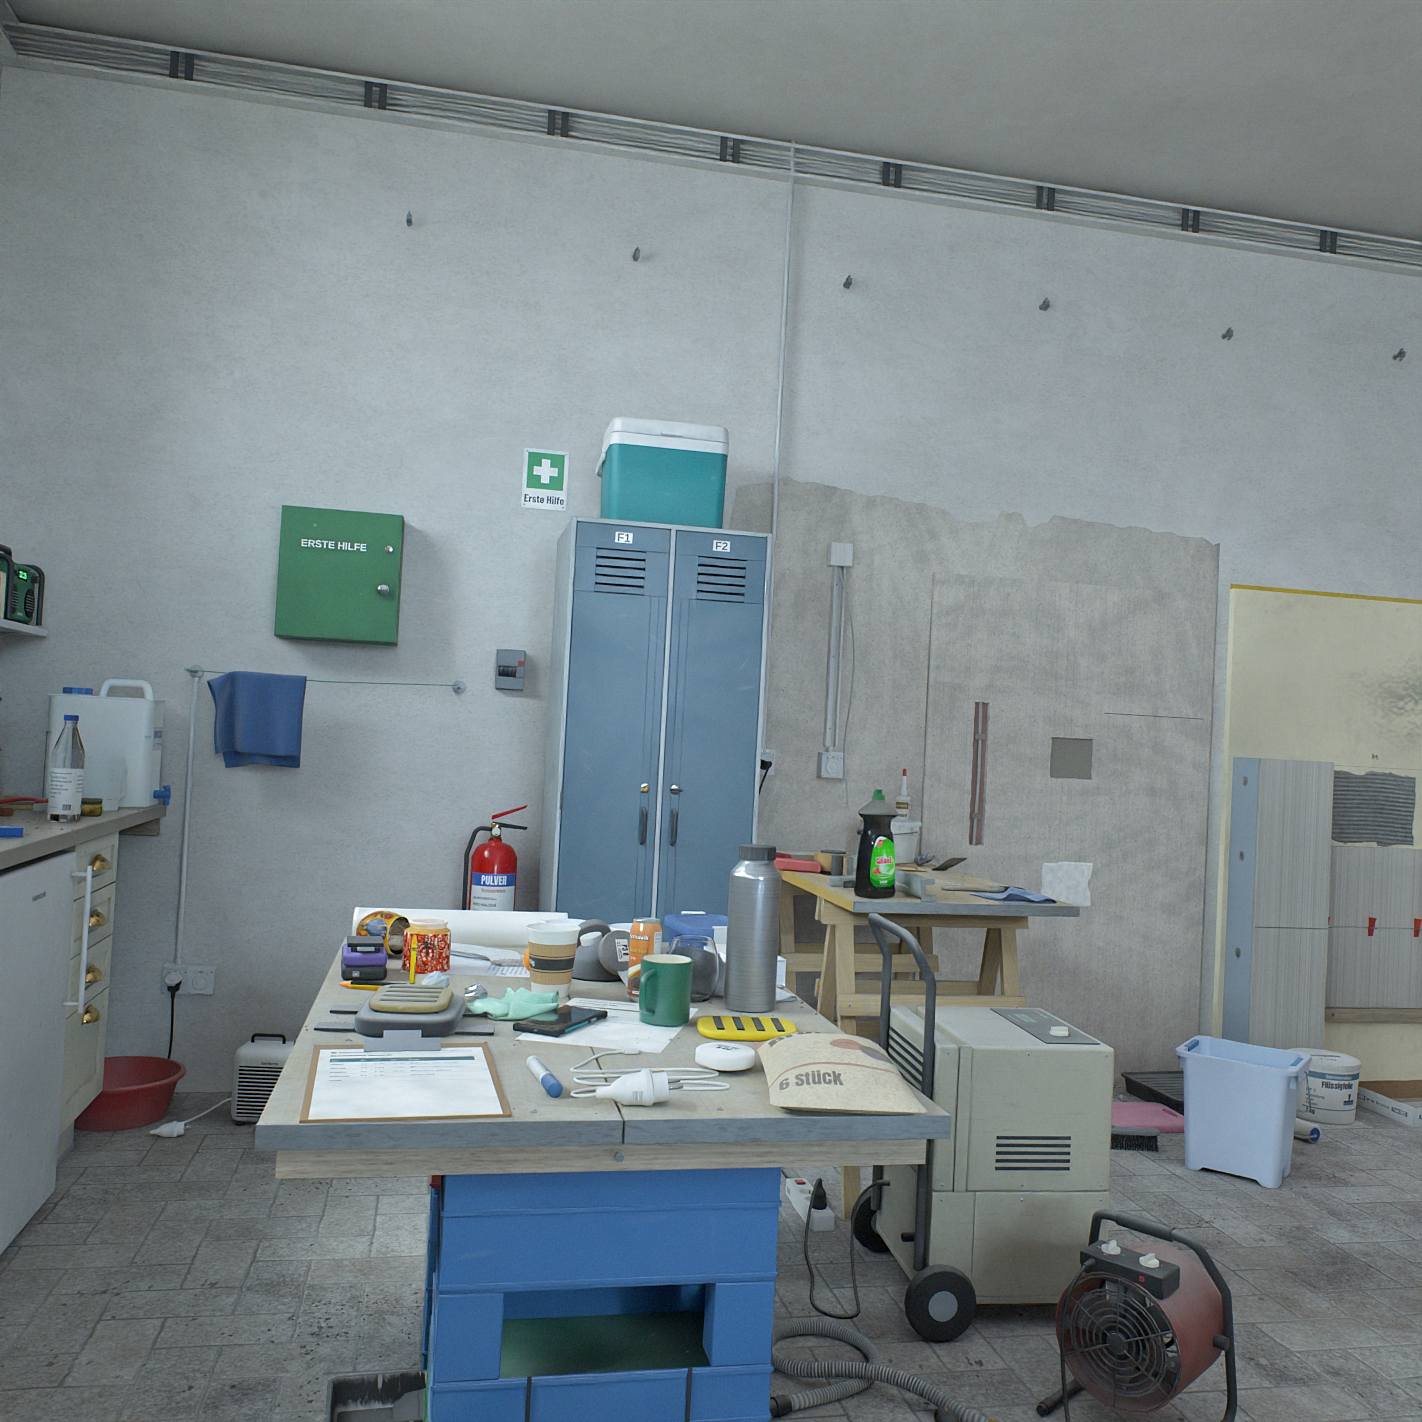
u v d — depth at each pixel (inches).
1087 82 149.31
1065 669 175.27
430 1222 89.31
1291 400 184.35
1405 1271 115.66
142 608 150.51
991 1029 105.47
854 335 170.12
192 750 150.34
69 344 149.21
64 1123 117.42
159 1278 101.13
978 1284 98.85
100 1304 96.22
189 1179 122.80
